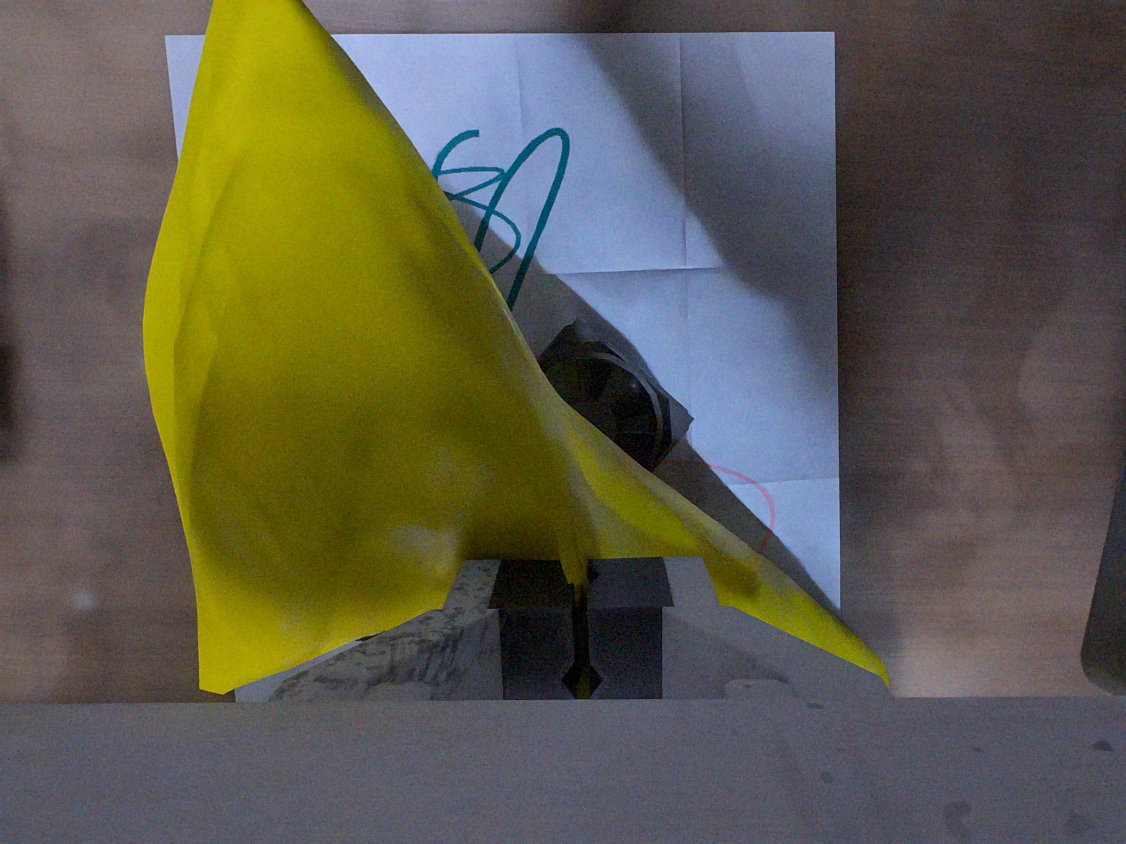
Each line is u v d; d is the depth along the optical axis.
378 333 0.091
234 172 0.105
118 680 0.202
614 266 0.204
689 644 0.080
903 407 0.219
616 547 0.115
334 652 0.207
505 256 0.201
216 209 0.106
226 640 0.112
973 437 0.223
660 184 0.203
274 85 0.104
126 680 0.202
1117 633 0.162
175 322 0.112
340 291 0.094
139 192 0.190
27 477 0.194
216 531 0.107
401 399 0.089
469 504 0.093
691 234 0.206
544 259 0.202
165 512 0.199
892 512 0.222
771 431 0.215
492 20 0.195
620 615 0.085
